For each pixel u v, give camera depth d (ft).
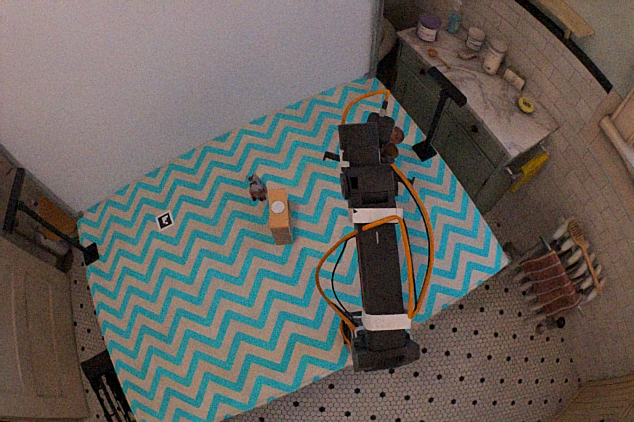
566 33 2.733
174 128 3.371
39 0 1.388
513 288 5.774
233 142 3.783
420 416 5.089
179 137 3.518
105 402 5.287
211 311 3.132
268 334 3.039
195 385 2.879
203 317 3.113
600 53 2.446
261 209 3.475
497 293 5.768
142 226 3.476
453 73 4.054
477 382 5.213
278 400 5.336
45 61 1.874
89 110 2.571
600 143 3.130
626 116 2.474
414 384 5.311
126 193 3.635
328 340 2.998
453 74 4.047
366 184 1.608
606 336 3.970
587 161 3.503
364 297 1.584
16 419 3.235
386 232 1.596
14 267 4.340
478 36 3.987
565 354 5.166
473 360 5.369
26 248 6.059
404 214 3.387
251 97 3.549
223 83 3.195
